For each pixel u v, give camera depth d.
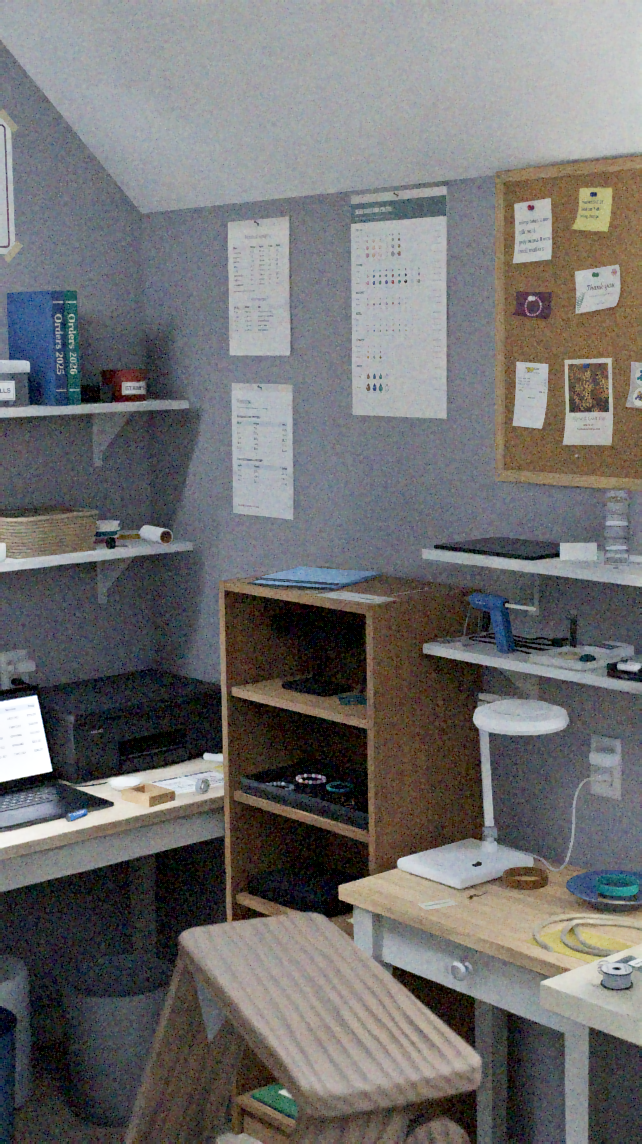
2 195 3.841
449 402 3.364
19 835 3.322
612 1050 3.212
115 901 4.233
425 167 3.312
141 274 4.105
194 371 3.993
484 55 2.956
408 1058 1.314
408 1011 1.404
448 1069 1.295
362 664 3.601
